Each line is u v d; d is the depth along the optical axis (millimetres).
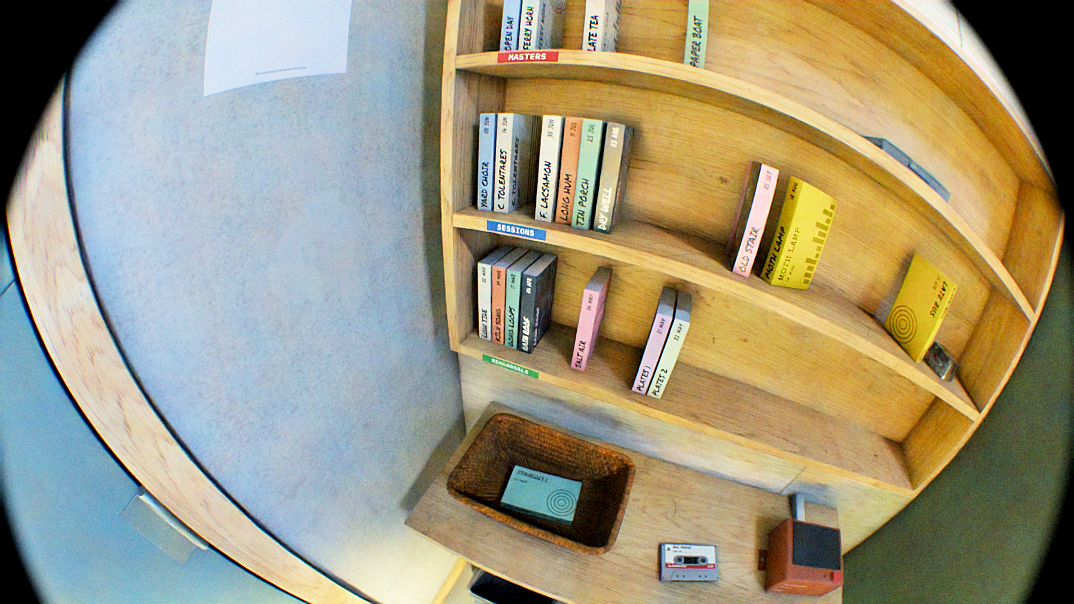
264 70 128
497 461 556
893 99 116
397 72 255
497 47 266
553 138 269
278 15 99
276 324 256
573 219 311
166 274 131
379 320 404
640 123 297
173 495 148
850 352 321
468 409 735
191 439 178
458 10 189
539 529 404
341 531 417
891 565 328
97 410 77
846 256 266
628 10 210
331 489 384
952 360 170
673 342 343
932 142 107
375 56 217
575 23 241
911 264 196
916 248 197
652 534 471
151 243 110
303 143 207
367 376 412
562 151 278
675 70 177
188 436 175
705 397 400
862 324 246
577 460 533
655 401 391
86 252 53
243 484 242
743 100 176
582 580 413
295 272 260
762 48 178
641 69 187
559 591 400
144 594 88
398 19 206
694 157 296
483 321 441
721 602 368
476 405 714
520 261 400
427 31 249
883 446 326
